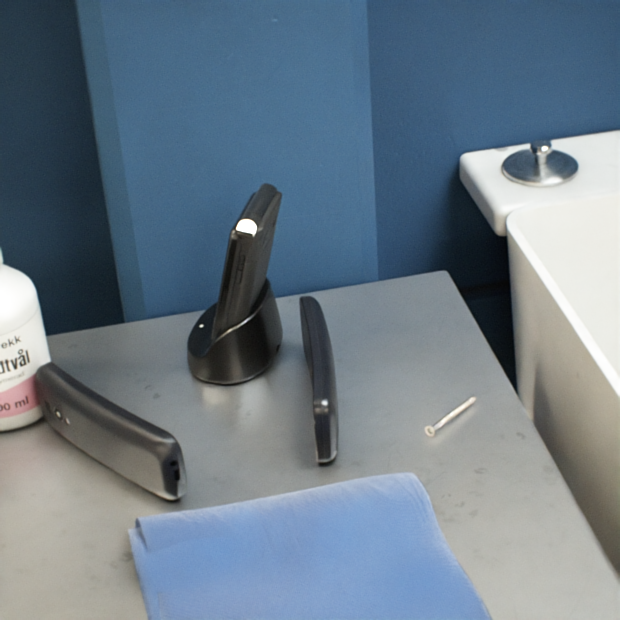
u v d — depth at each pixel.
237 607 0.775
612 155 1.246
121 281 1.059
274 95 0.986
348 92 0.997
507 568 0.794
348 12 0.964
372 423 0.914
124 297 1.067
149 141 0.985
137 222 1.018
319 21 0.963
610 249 1.213
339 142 1.017
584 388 1.034
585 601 0.768
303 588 0.784
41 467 0.896
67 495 0.871
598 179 1.210
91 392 0.876
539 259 1.203
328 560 0.800
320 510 0.821
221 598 0.782
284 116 0.997
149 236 1.027
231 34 0.955
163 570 0.795
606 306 1.242
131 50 0.946
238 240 0.905
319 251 1.064
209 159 1.003
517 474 0.862
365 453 0.888
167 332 1.016
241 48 0.962
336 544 0.807
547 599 0.772
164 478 0.843
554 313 1.070
